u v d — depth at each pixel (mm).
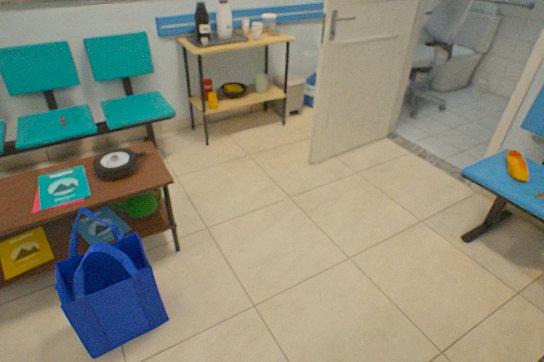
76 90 2475
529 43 3432
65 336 1482
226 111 3216
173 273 1771
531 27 3380
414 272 1797
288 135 2991
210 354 1431
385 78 2573
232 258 1860
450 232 2043
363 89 2501
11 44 2146
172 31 2575
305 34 3230
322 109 2375
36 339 1468
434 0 3855
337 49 2167
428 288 1716
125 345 1455
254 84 3162
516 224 2107
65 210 1417
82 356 1413
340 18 1992
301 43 3260
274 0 2897
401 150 2813
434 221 2120
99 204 1469
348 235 2014
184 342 1471
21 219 1368
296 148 2814
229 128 3083
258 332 1515
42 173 1630
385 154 2758
